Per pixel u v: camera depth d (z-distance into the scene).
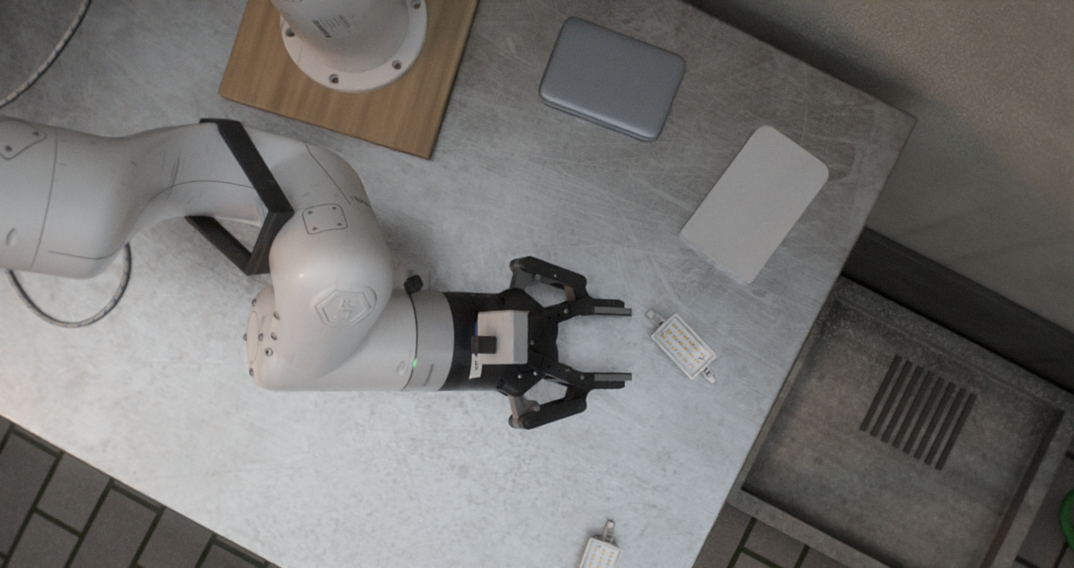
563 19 0.902
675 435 0.876
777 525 1.664
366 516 0.872
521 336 0.685
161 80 0.899
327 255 0.618
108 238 0.566
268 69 0.886
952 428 1.713
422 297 0.734
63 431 0.877
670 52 0.886
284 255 0.632
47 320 0.879
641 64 0.884
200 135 0.649
